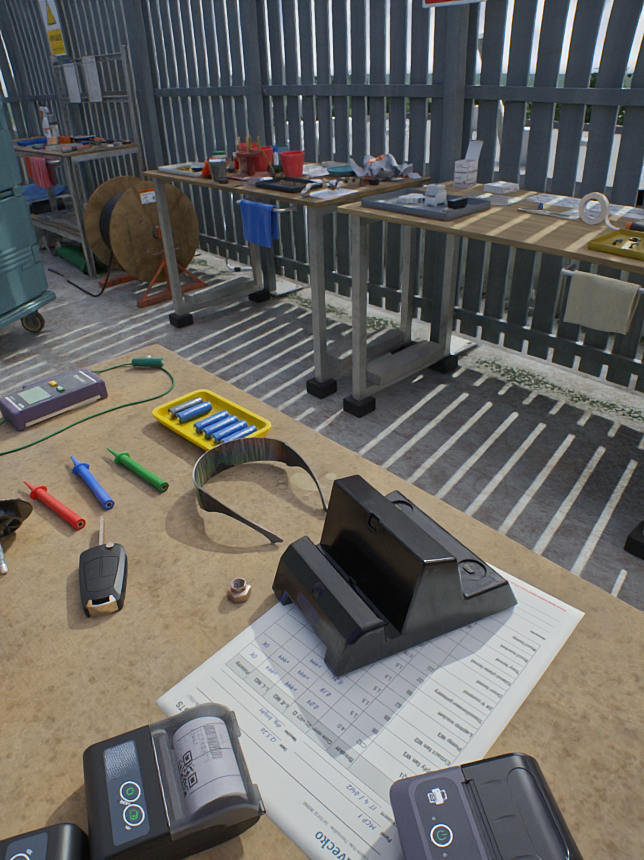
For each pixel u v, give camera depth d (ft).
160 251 12.129
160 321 11.231
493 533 1.972
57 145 13.406
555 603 1.710
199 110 12.161
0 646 1.655
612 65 6.321
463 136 8.023
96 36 14.073
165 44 12.125
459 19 7.087
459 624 1.618
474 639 1.618
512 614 1.684
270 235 7.498
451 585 1.526
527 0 6.703
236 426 2.510
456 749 1.359
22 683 1.550
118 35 13.342
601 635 1.607
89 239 12.245
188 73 11.937
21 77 17.872
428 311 9.681
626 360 7.437
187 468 2.362
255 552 1.941
